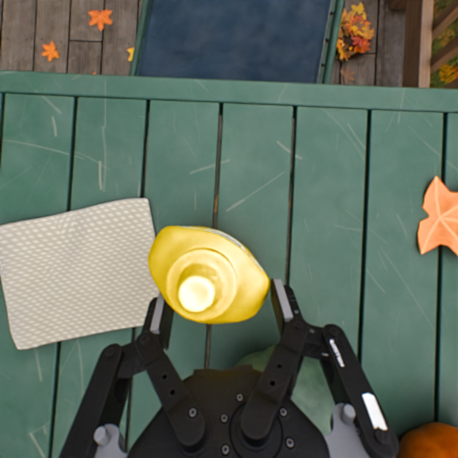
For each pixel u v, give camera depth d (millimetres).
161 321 162
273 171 314
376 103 313
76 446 109
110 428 120
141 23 624
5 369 316
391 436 103
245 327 311
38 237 308
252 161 315
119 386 148
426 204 308
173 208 316
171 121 319
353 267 309
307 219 312
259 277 171
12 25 1095
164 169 317
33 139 322
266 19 560
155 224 316
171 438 109
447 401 303
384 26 1059
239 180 315
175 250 163
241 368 133
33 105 323
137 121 320
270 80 557
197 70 561
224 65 560
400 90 313
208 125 317
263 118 316
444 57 845
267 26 560
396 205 310
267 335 310
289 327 149
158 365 131
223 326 311
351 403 113
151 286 307
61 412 314
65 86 322
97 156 320
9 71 325
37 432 314
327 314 309
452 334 305
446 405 303
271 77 557
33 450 313
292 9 560
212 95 318
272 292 186
